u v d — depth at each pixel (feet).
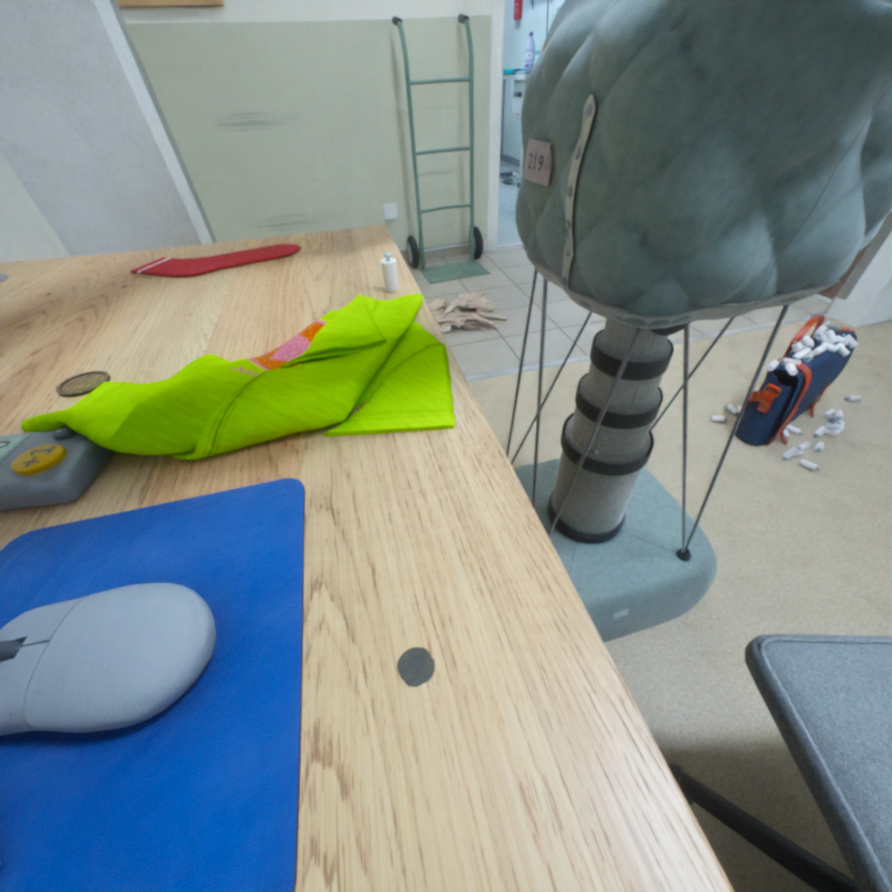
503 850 0.521
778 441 4.545
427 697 0.648
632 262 1.345
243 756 0.593
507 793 0.559
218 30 6.580
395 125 7.831
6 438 1.054
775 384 4.007
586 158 1.359
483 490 0.962
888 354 5.708
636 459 2.465
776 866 2.209
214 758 0.594
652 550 2.922
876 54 0.980
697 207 1.194
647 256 1.323
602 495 2.654
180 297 1.934
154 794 0.569
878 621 3.097
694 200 1.183
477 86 7.768
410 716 0.630
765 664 1.540
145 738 0.617
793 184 1.217
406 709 0.637
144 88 3.081
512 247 9.901
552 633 0.712
